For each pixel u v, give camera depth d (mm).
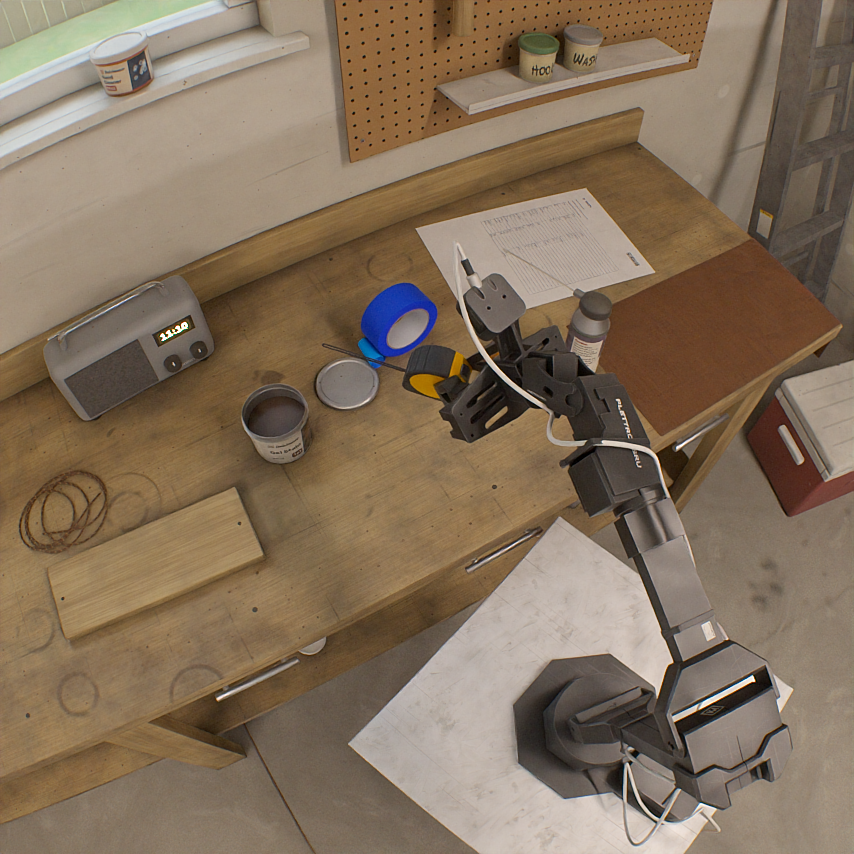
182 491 1004
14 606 898
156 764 1569
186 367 1103
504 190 1358
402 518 979
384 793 1546
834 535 1882
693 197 1358
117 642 876
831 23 1464
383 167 1206
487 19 1016
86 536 962
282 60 929
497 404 662
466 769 853
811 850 1383
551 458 1027
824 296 2049
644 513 535
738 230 1305
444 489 1003
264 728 1634
